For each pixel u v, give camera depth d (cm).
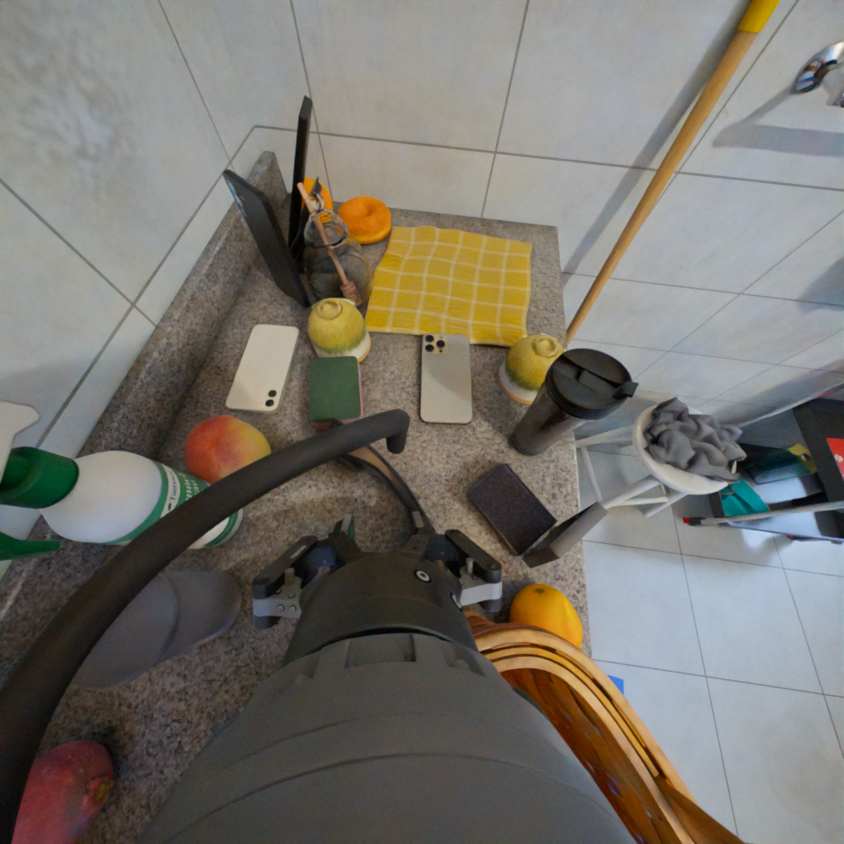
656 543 122.3
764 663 107.2
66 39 26.3
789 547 123.2
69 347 29.5
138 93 32.6
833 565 120.9
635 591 115.1
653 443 89.9
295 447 6.5
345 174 56.0
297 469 6.4
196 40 38.5
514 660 18.9
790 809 92.5
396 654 7.2
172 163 37.5
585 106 44.0
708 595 115.3
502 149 49.7
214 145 43.5
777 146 45.2
